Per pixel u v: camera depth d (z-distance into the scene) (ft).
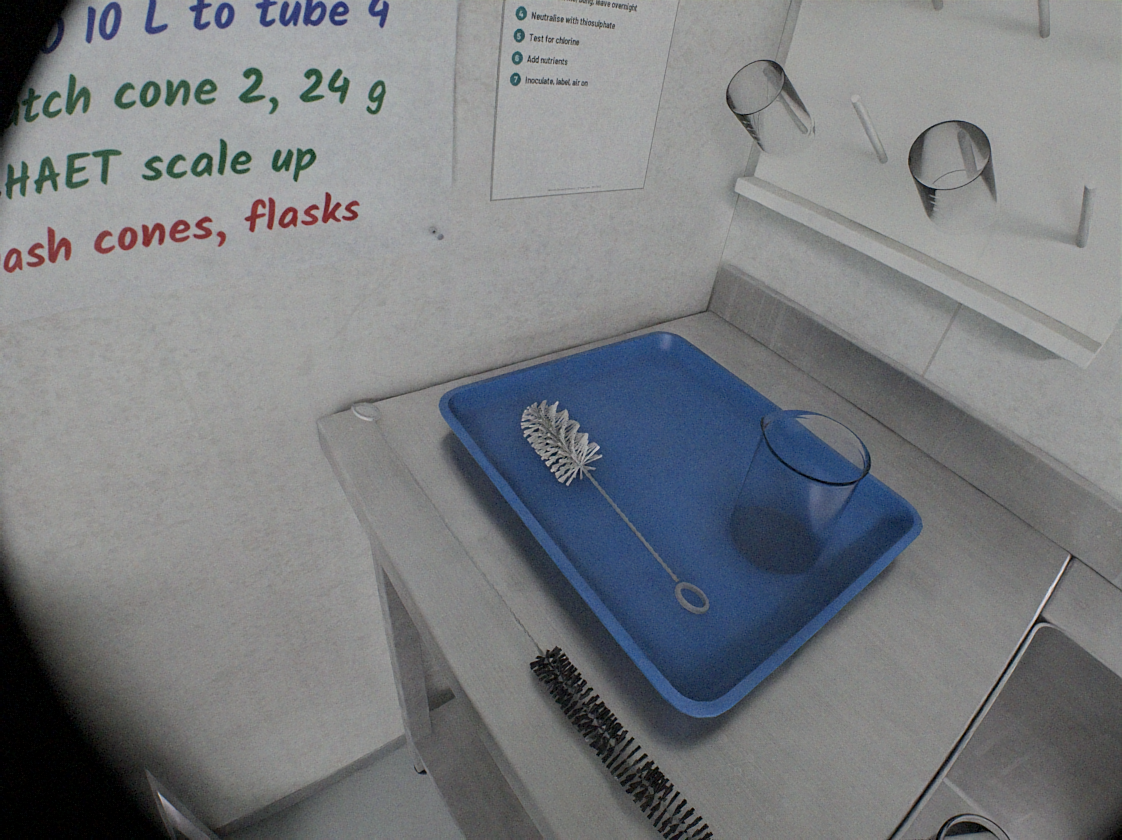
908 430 2.357
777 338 2.753
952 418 2.202
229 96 1.296
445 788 2.957
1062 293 1.811
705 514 1.825
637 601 1.525
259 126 1.377
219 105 1.292
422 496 1.699
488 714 1.227
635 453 2.002
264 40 1.281
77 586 1.639
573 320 2.529
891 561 1.687
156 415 1.585
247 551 2.046
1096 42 1.543
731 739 1.273
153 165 1.261
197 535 1.872
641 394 2.292
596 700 1.274
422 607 1.411
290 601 2.315
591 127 2.050
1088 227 1.599
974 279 2.020
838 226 2.261
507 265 2.148
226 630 2.163
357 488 1.676
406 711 2.893
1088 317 1.766
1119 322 1.749
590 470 1.895
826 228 2.302
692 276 2.913
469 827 2.818
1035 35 1.666
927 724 1.363
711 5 2.096
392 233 1.773
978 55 1.813
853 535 1.860
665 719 1.289
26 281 1.174
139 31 1.096
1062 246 1.777
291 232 1.572
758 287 2.765
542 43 1.763
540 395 2.174
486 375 2.238
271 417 1.846
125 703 1.979
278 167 1.460
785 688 1.399
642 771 1.157
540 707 1.263
